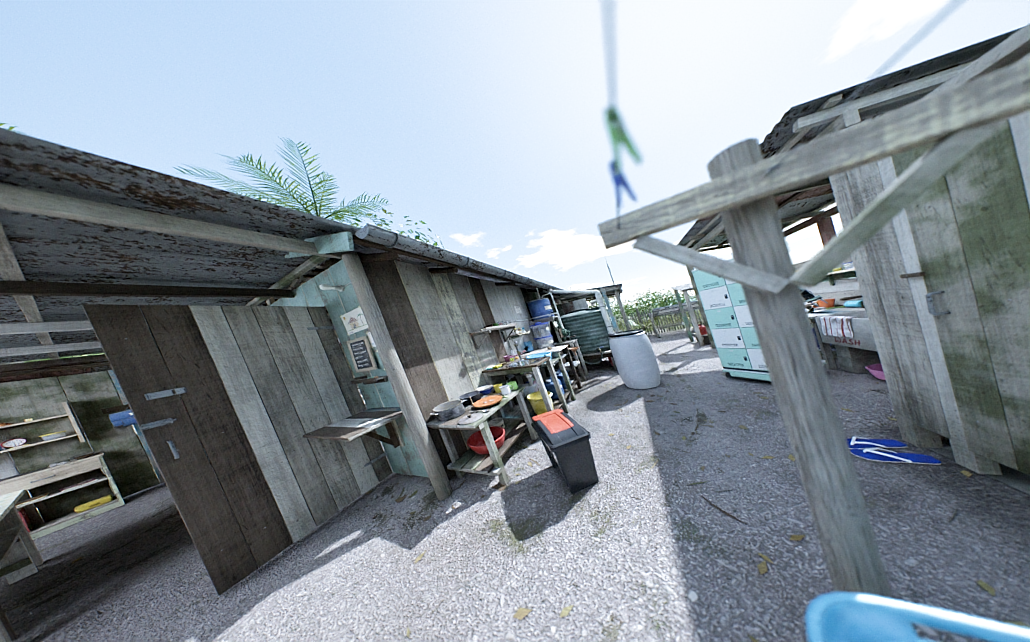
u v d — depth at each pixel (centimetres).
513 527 116.2
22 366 235.3
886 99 103.5
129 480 265.6
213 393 125.5
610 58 15.7
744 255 47.3
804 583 73.0
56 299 141.4
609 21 13.7
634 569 86.5
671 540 94.1
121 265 123.0
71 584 140.6
